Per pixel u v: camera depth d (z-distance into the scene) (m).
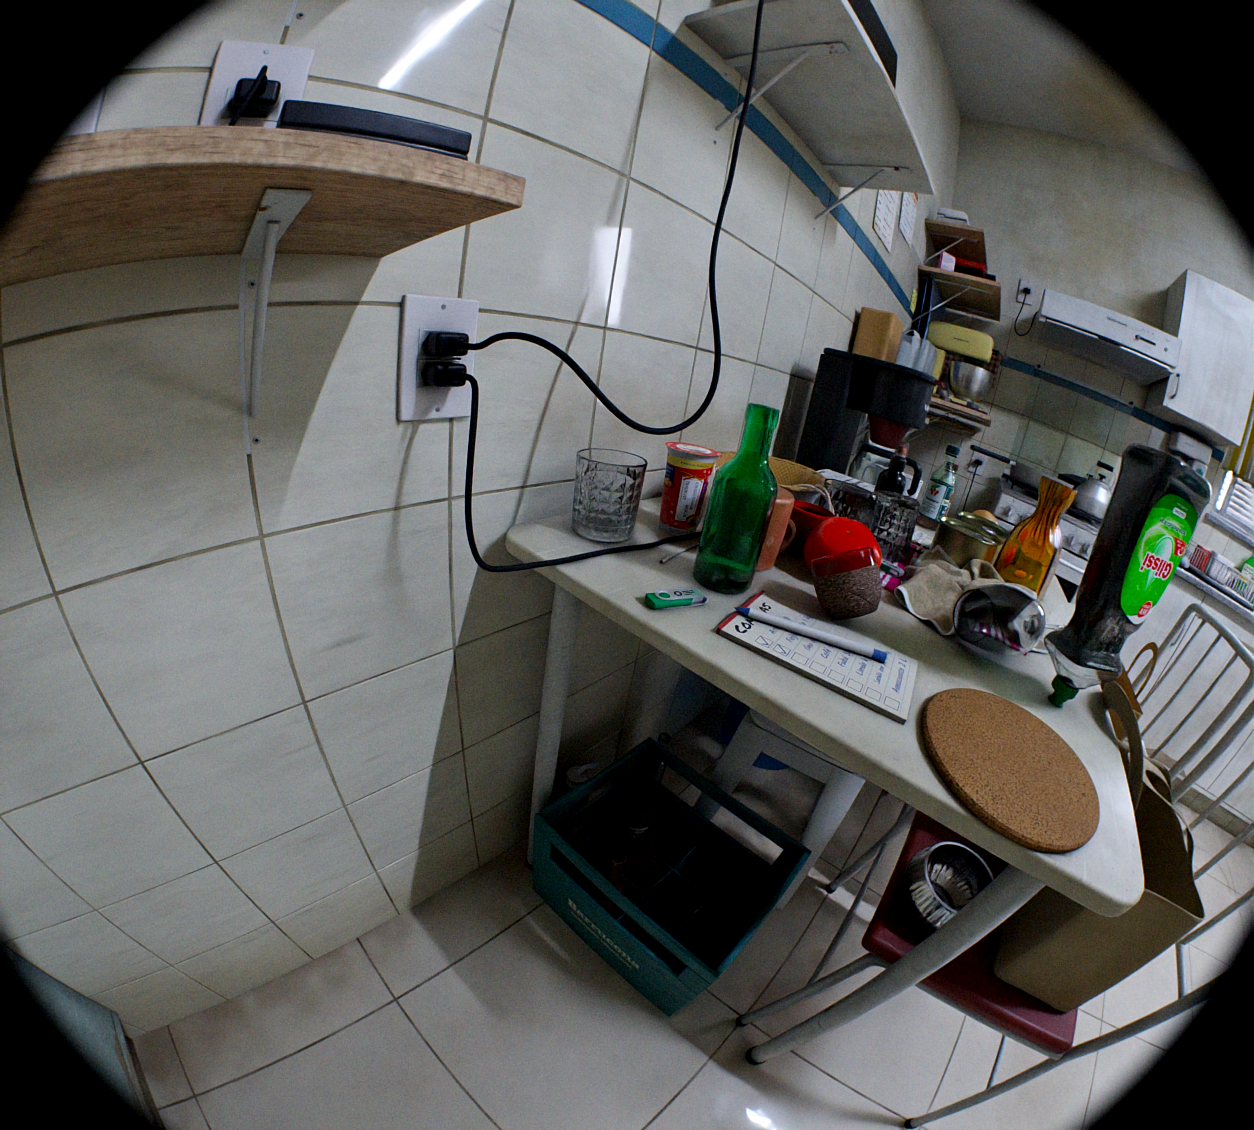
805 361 0.933
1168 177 0.621
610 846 0.924
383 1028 0.509
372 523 0.420
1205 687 0.897
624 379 0.581
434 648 0.545
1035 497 1.349
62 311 0.140
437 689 0.575
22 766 0.187
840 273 0.890
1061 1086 0.327
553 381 0.503
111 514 0.228
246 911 0.441
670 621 0.397
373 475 0.400
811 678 0.346
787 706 0.315
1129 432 1.253
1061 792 0.232
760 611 0.405
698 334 0.645
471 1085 0.459
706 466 0.538
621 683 0.932
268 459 0.318
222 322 0.241
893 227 1.015
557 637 0.577
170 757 0.322
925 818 0.560
